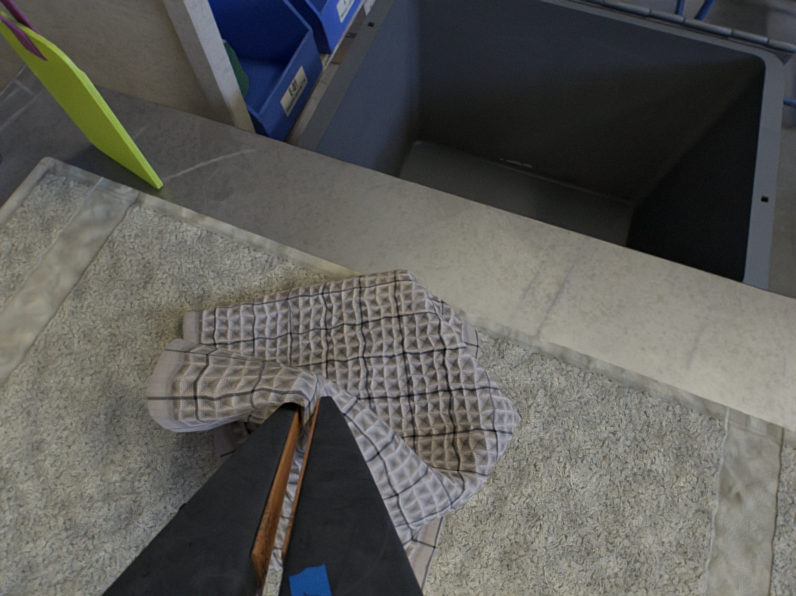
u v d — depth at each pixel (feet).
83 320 1.046
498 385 1.008
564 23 2.333
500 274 1.119
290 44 3.000
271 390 0.640
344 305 1.014
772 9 6.483
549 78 2.598
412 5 2.498
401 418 0.926
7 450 0.945
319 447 0.569
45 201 1.156
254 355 1.002
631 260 1.138
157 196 1.183
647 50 2.312
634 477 0.945
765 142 1.984
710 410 0.996
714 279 1.123
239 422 0.945
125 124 1.263
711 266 2.015
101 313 1.053
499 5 2.364
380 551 0.425
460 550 0.892
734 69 2.254
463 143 3.168
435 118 3.075
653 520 0.917
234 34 3.086
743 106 2.232
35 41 0.862
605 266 1.131
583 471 0.948
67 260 1.099
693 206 2.358
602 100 2.602
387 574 0.403
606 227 3.040
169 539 0.445
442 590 0.868
